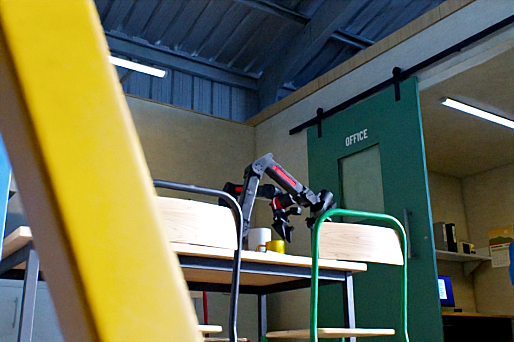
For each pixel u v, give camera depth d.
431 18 3.765
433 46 3.738
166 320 0.223
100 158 0.225
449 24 3.657
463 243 6.345
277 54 5.771
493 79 4.496
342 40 5.587
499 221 6.463
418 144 3.642
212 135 5.097
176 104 5.294
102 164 0.225
